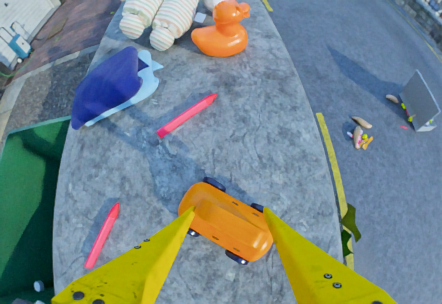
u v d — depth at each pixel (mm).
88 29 2114
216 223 131
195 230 174
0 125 1600
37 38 2415
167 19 254
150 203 214
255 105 255
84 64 1770
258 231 127
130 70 238
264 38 313
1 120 1634
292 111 247
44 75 1830
